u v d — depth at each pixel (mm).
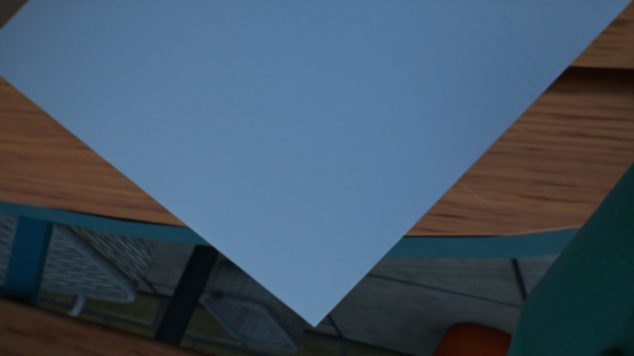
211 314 2785
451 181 98
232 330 2592
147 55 82
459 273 2155
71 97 81
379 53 90
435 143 96
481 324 2324
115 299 2005
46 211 373
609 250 74
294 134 90
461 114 96
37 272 822
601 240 75
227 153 88
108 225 365
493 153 246
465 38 93
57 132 313
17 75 79
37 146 326
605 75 217
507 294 2161
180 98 84
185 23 82
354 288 2391
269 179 91
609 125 223
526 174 248
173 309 2122
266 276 94
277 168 90
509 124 98
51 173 339
